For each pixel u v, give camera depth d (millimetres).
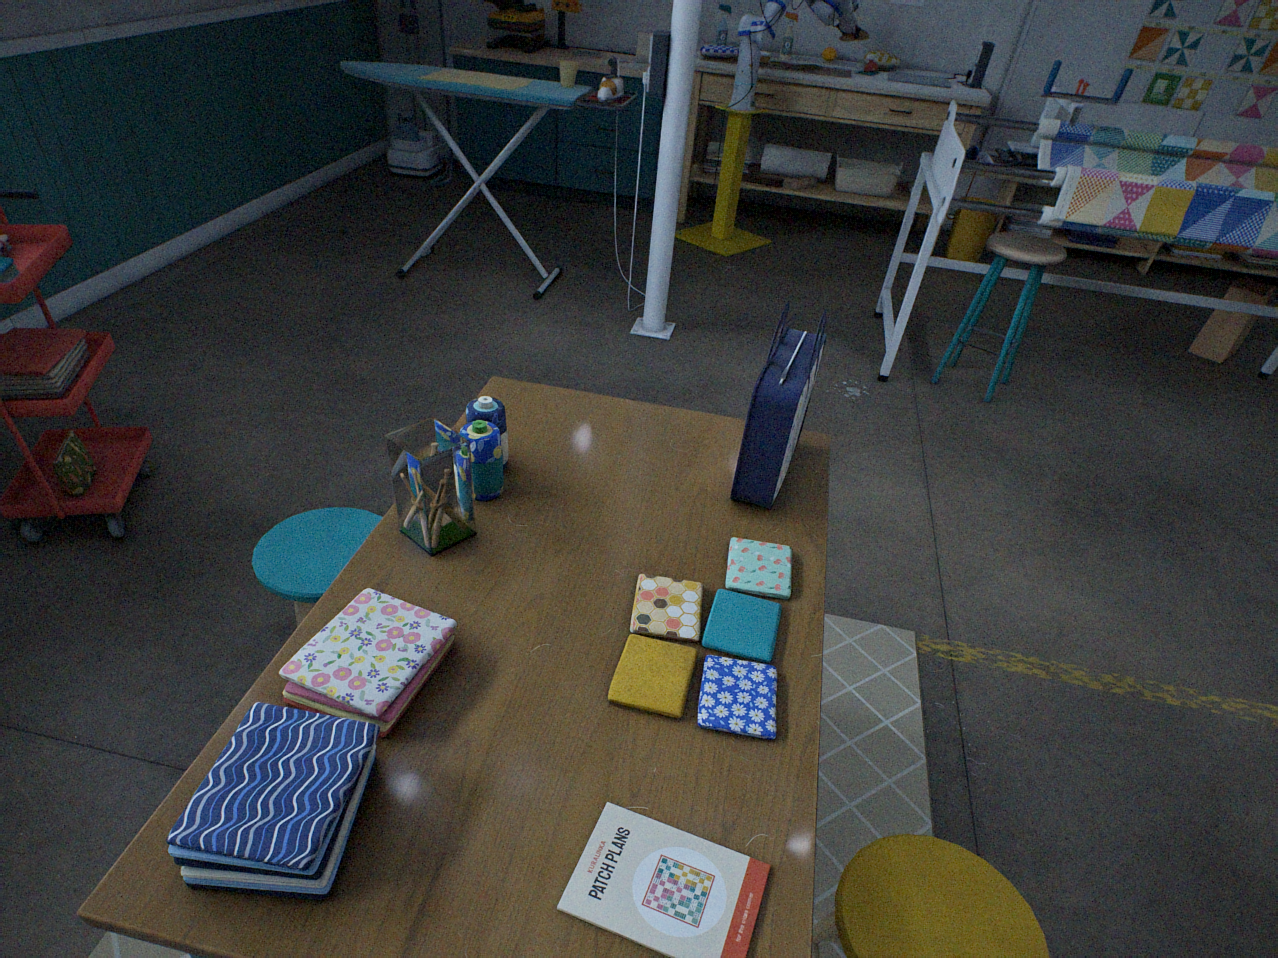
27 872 1595
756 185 4917
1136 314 4477
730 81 4525
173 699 1946
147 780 1772
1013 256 3113
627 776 972
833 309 4187
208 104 4014
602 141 4955
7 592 2177
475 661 1096
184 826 788
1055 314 4380
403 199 5041
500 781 953
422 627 1058
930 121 4444
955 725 2073
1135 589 2568
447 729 1005
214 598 2219
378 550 1258
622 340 3698
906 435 3220
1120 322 4363
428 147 5432
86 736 1847
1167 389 3748
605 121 4874
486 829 904
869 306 4258
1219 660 2341
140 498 2533
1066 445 3260
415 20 4985
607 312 3931
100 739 1843
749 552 1303
